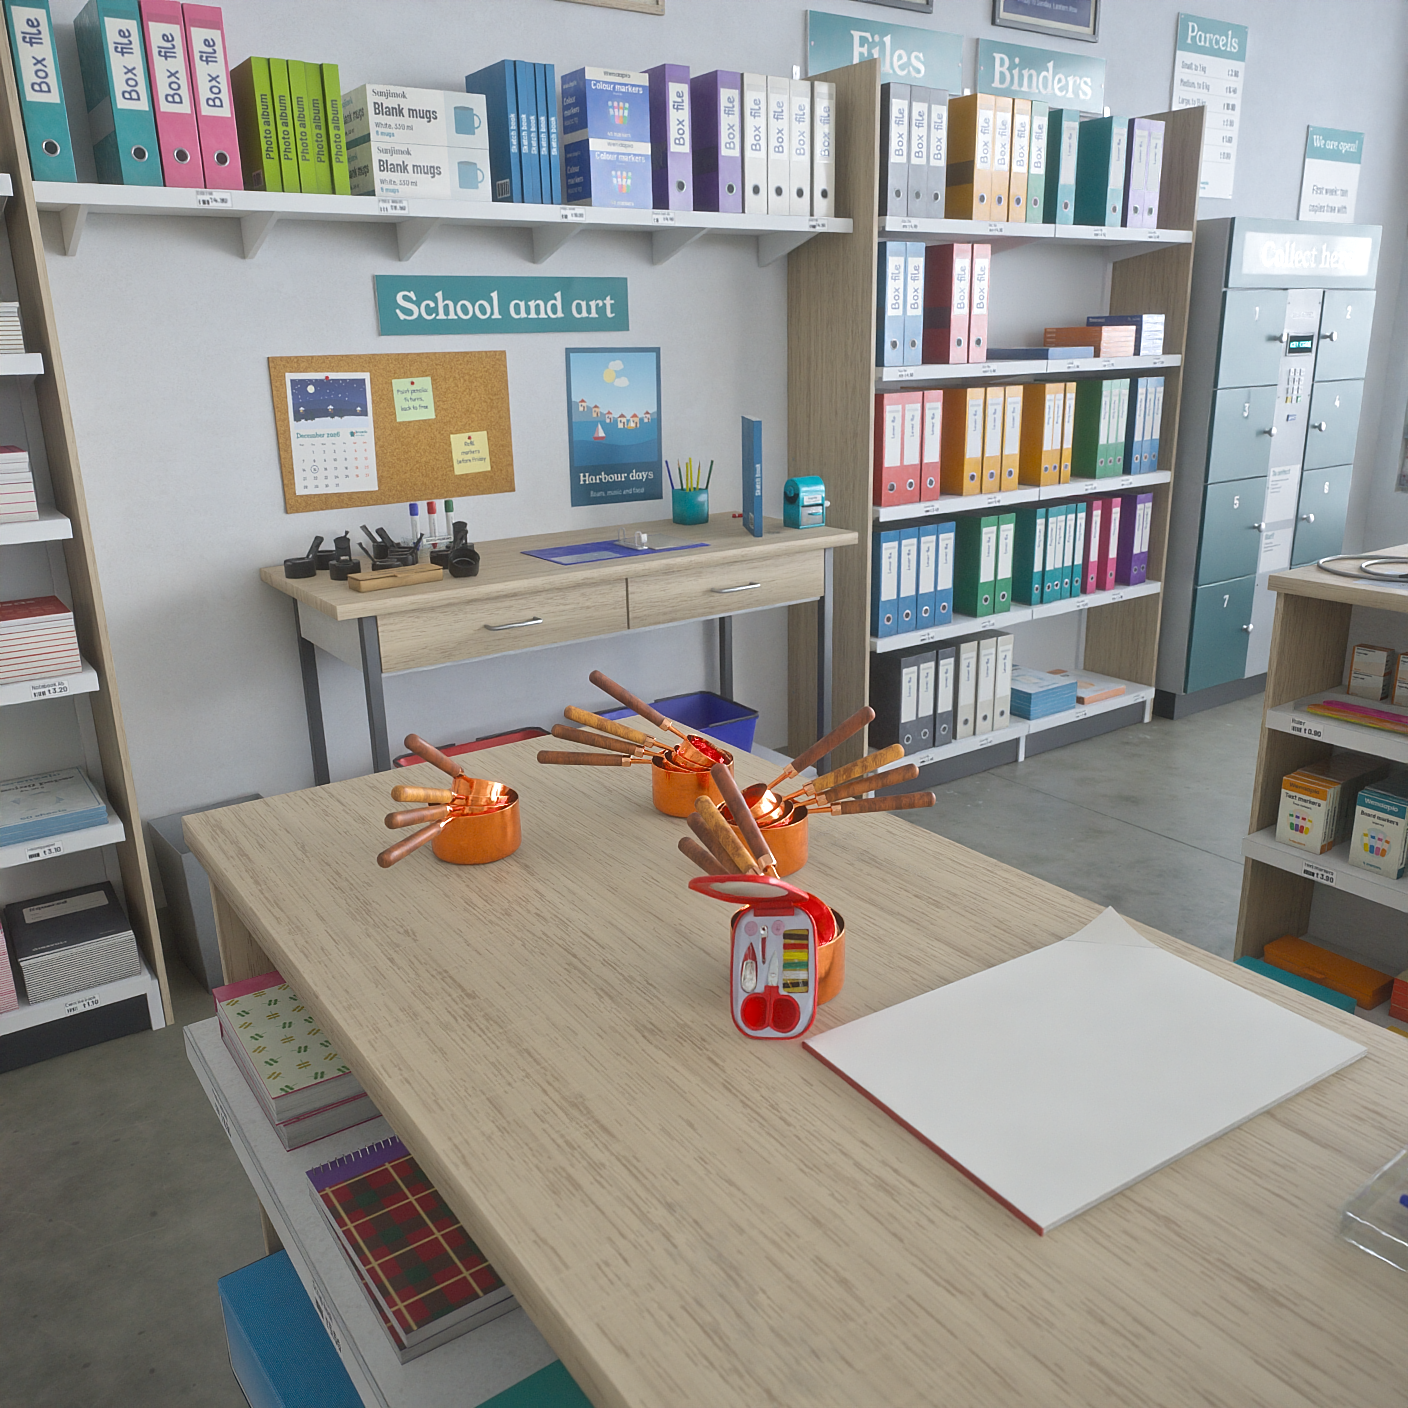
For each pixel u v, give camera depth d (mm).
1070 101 4009
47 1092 2381
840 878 1049
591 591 2787
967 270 3454
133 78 2262
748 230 3276
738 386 3524
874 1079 757
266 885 1060
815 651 3744
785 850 1041
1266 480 4366
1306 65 4712
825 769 3349
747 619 3741
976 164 3377
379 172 2548
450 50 2840
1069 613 4570
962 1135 703
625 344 3281
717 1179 679
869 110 3146
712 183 3052
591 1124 728
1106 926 931
